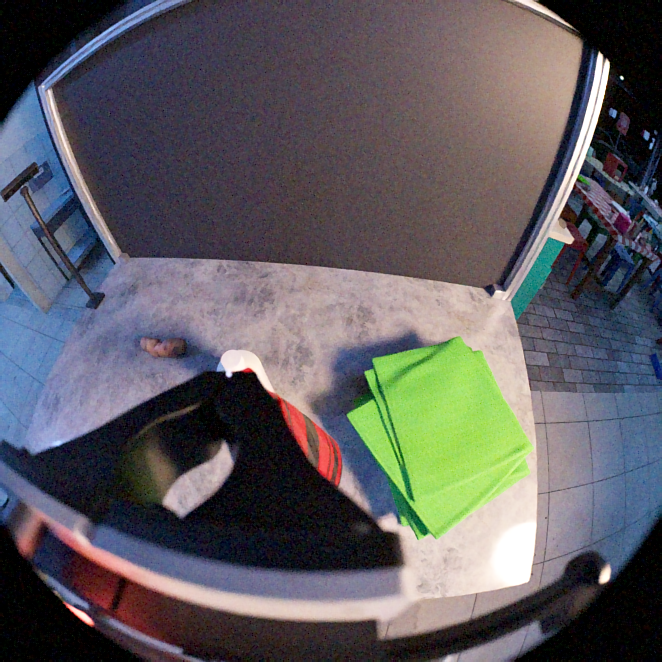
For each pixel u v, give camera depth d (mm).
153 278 726
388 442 402
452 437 389
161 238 710
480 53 246
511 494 381
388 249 638
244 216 621
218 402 74
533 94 269
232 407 72
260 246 695
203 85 357
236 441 66
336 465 216
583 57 152
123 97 350
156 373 546
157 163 505
